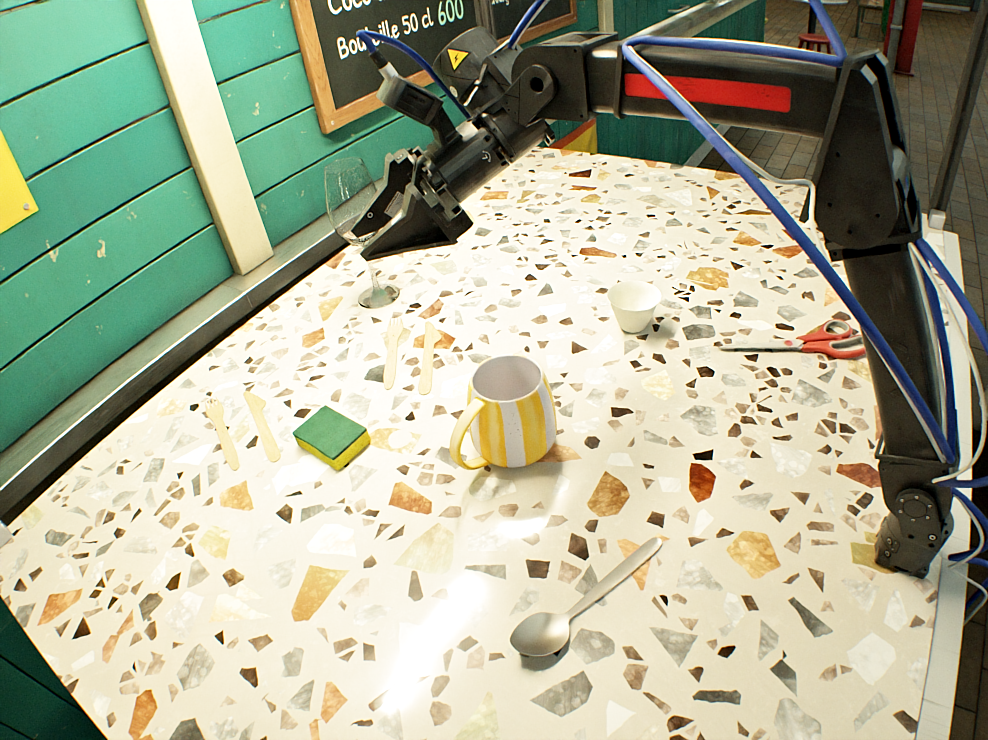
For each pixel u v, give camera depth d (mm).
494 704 476
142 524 664
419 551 600
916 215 361
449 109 1444
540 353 810
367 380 812
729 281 887
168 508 679
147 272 921
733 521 578
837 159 332
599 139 2164
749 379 725
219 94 923
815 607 496
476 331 865
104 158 794
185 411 813
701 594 526
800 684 448
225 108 943
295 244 1136
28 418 804
